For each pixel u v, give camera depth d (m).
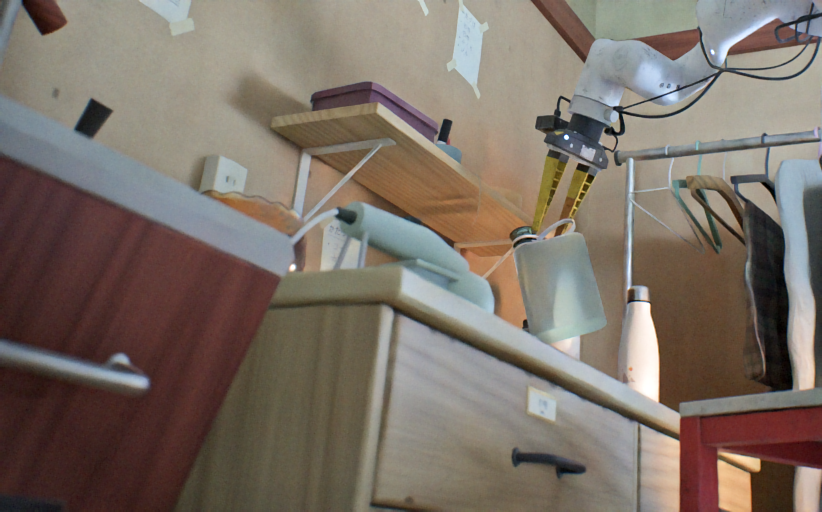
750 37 2.573
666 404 2.301
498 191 1.828
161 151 1.274
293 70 1.541
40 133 0.525
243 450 0.755
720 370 2.283
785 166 1.872
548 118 1.701
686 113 2.584
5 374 0.535
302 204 1.512
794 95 2.483
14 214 0.521
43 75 1.127
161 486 0.641
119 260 0.580
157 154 1.267
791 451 1.205
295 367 0.766
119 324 0.589
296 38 1.558
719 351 2.301
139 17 1.268
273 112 1.485
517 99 2.273
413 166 1.573
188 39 1.343
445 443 0.811
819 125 2.425
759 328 1.901
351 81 1.680
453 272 0.964
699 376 2.297
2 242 0.518
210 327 0.649
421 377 0.791
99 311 0.576
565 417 1.029
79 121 0.883
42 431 0.561
